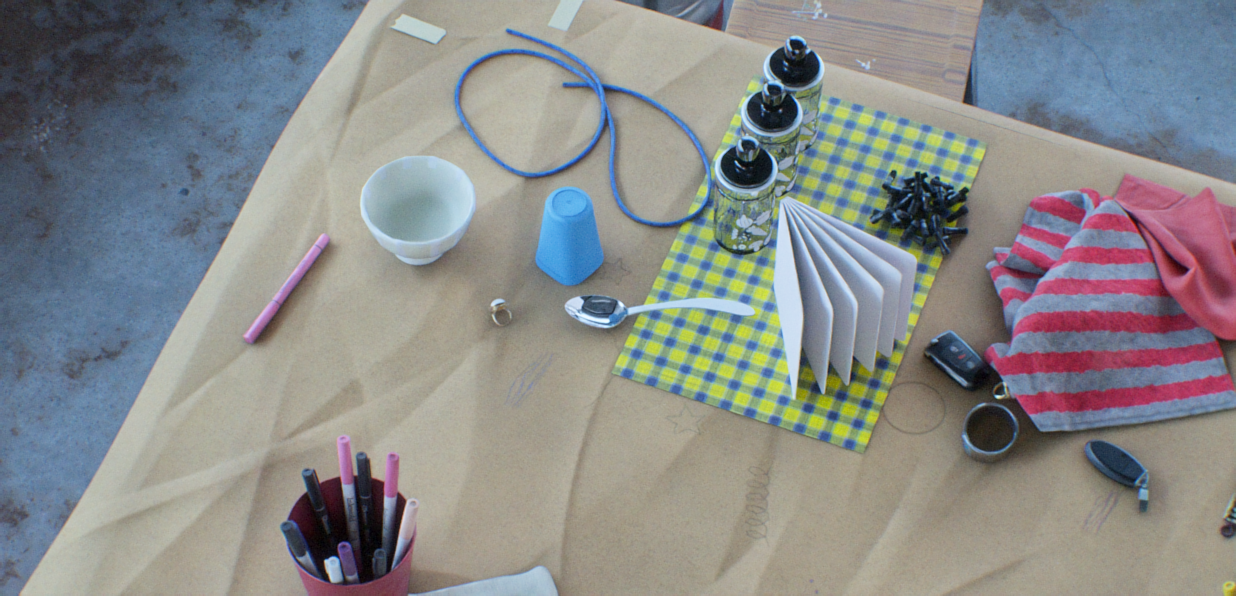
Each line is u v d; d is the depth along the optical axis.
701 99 3.306
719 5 4.308
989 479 3.001
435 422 3.042
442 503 2.982
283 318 3.121
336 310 3.127
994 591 2.921
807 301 3.030
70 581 2.923
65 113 4.466
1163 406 3.052
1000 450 3.023
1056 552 2.949
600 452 3.020
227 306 3.130
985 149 3.263
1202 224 3.176
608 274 3.158
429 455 3.017
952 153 3.259
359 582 2.920
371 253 3.173
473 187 3.129
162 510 2.974
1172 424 3.043
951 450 3.023
